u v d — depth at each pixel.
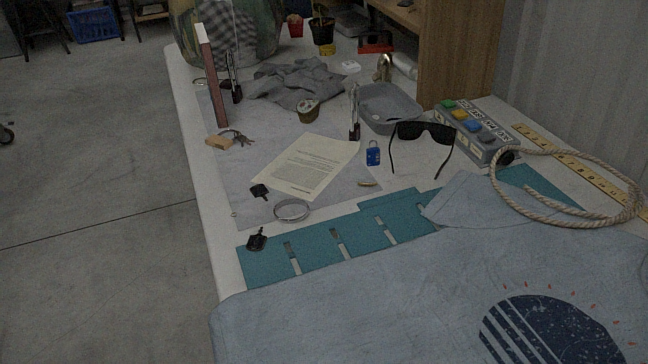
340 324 0.650
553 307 0.648
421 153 0.992
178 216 2.039
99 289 1.737
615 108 0.892
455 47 1.056
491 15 1.042
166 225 1.998
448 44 1.046
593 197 0.845
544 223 0.779
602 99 0.902
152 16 3.789
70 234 1.995
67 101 3.038
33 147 2.599
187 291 1.700
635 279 0.676
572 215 0.790
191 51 1.372
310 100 1.114
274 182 0.944
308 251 0.772
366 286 0.700
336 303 0.679
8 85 3.313
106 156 2.471
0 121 2.878
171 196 2.156
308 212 0.853
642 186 0.868
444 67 1.077
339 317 0.659
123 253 1.880
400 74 1.304
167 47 1.600
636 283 0.670
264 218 0.860
